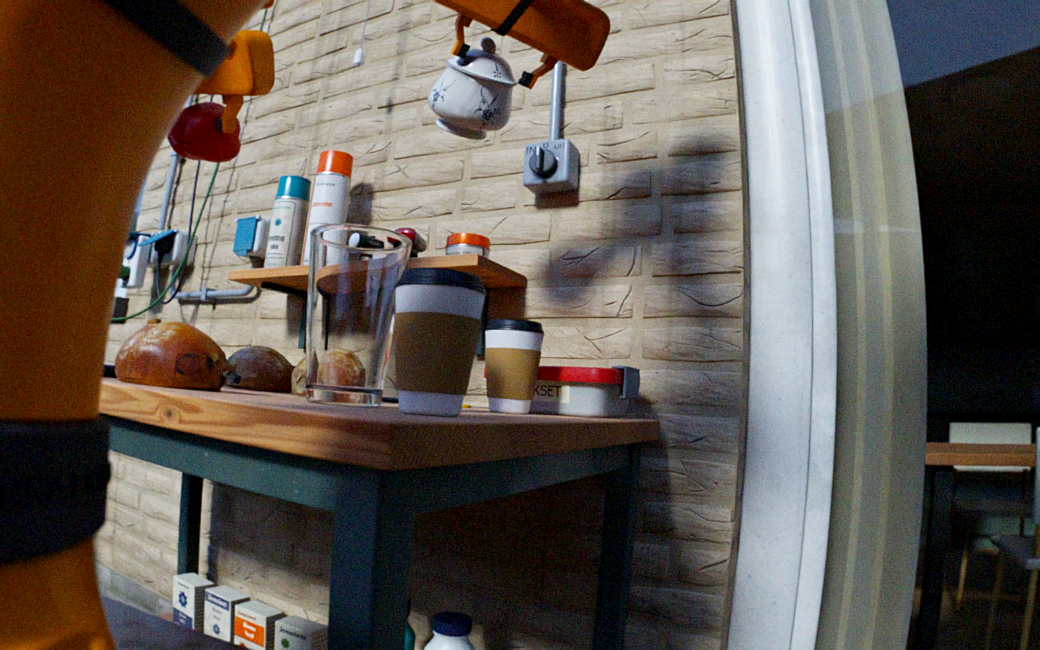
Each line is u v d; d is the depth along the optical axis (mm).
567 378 708
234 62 593
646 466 811
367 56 1215
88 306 147
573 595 823
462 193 1034
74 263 138
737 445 761
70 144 130
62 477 131
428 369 414
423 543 951
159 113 159
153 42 140
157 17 134
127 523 1350
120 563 1346
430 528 947
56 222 131
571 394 714
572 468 576
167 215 1465
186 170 1463
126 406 421
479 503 917
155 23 135
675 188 858
